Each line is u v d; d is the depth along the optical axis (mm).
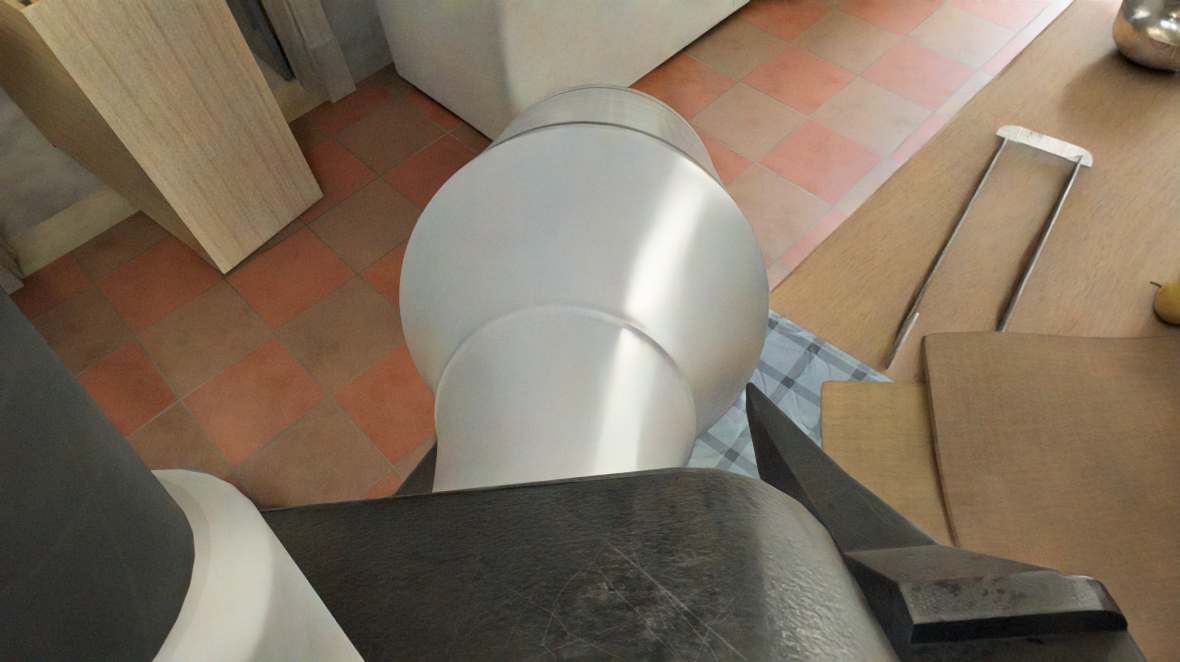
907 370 478
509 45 1458
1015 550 397
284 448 1360
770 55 1945
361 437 1363
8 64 1471
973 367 425
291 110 1936
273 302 1563
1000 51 1895
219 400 1429
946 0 2037
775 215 1617
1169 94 614
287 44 1858
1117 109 607
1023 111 613
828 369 480
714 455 451
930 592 98
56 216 1757
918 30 1967
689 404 119
